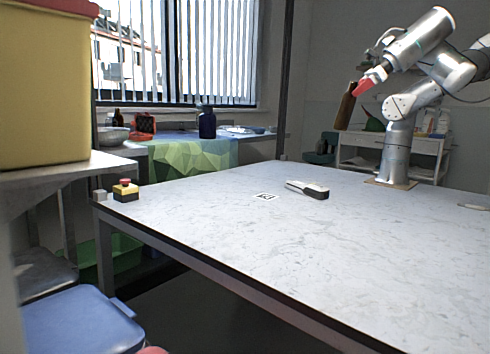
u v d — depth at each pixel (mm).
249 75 3064
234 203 1227
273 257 820
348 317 606
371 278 743
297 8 3358
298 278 730
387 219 1123
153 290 1536
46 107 433
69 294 932
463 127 2835
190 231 959
